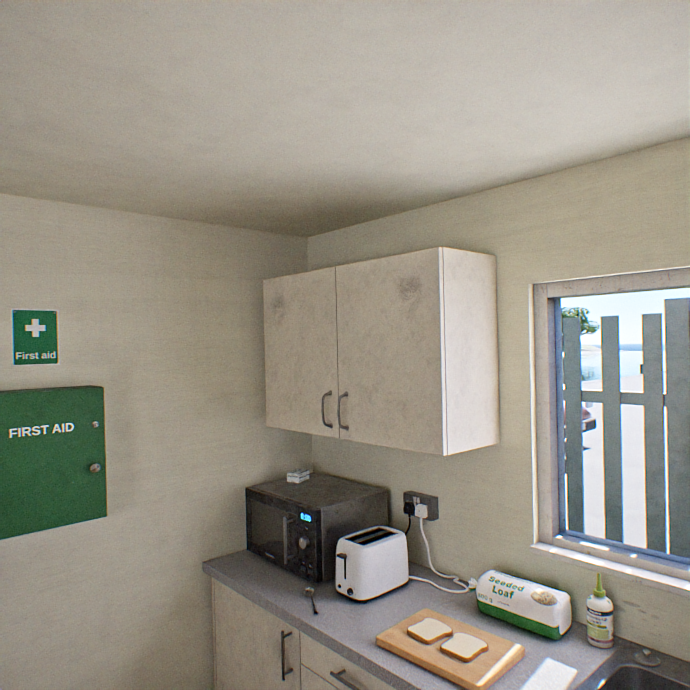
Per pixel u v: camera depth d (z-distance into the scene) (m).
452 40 0.991
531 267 1.844
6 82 1.105
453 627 1.686
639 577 1.579
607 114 1.331
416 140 1.474
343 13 0.903
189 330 2.318
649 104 1.279
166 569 2.236
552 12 0.913
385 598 1.939
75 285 2.020
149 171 1.676
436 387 1.746
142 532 2.173
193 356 2.328
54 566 1.960
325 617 1.812
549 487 1.843
